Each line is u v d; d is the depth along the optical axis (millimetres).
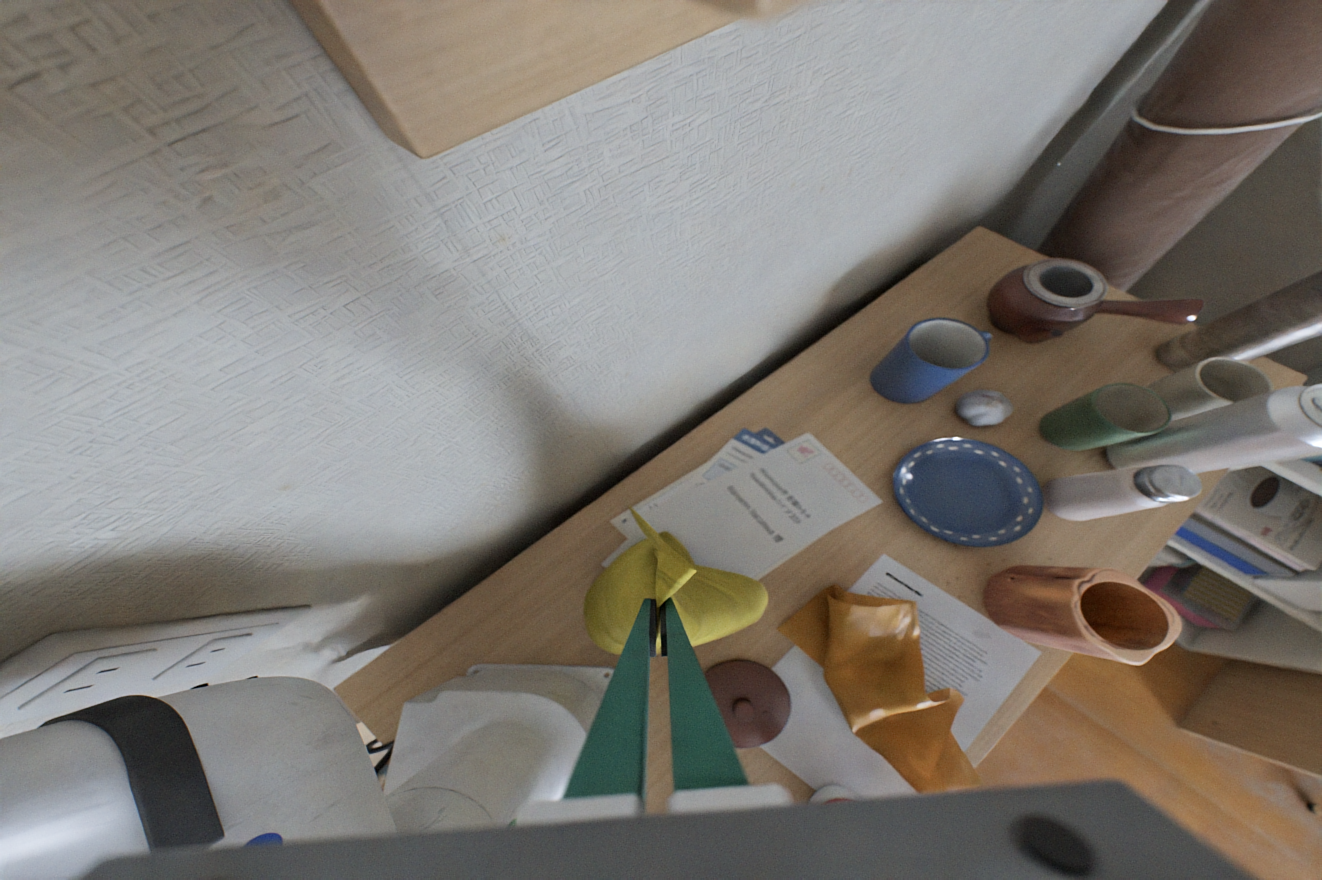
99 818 120
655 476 459
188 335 118
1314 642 949
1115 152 521
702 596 235
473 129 110
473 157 129
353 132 106
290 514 202
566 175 153
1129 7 370
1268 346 431
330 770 159
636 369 315
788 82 186
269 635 270
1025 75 343
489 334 191
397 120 99
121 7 74
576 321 224
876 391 492
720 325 350
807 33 172
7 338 96
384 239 131
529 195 150
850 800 51
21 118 76
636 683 105
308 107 98
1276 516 788
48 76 74
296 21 87
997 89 330
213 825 130
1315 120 536
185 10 78
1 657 162
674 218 209
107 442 127
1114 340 524
